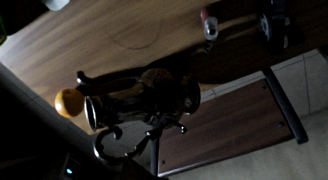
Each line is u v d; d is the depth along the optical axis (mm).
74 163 1892
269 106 491
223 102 570
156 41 419
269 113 480
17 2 360
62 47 426
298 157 1518
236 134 490
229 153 470
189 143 544
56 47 426
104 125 343
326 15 381
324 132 1528
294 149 1570
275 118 464
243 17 388
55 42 418
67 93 463
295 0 364
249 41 421
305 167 1448
